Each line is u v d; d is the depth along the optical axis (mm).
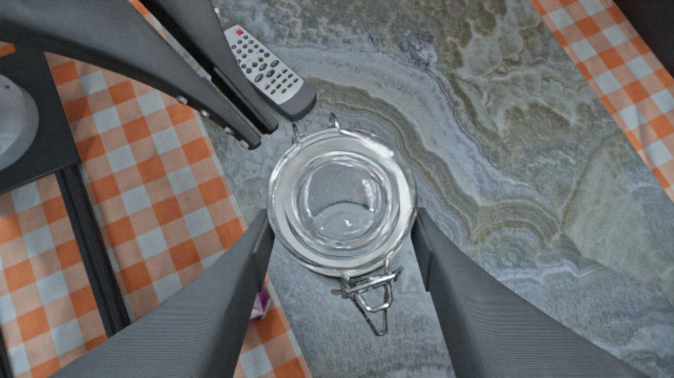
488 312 83
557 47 554
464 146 507
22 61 482
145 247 455
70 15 109
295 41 537
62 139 458
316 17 549
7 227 454
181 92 123
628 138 522
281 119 505
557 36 560
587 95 535
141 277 446
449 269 99
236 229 465
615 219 489
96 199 467
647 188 503
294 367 428
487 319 81
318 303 446
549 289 462
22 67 480
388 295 116
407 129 509
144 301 439
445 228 476
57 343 423
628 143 519
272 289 449
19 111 435
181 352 74
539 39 556
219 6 546
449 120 516
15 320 428
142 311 436
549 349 73
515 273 466
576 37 561
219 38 126
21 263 444
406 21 554
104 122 494
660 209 496
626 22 572
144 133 492
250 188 478
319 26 545
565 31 563
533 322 80
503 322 80
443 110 519
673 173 511
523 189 494
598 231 484
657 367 444
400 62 536
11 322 427
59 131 460
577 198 495
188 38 124
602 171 506
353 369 429
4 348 417
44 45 115
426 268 113
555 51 552
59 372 70
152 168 481
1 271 440
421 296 453
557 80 540
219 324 83
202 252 456
